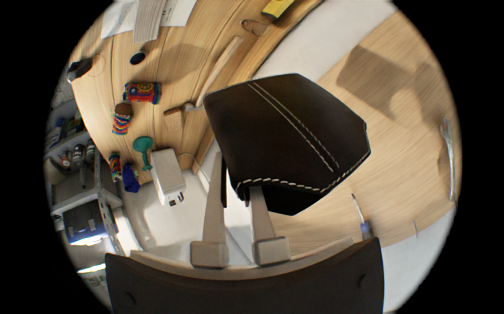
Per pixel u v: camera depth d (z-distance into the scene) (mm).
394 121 133
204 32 188
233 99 95
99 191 244
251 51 310
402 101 103
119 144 299
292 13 169
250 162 62
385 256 150
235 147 68
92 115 126
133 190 432
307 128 71
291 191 121
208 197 57
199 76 325
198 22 151
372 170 196
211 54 269
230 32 221
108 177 486
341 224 269
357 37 119
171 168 499
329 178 53
